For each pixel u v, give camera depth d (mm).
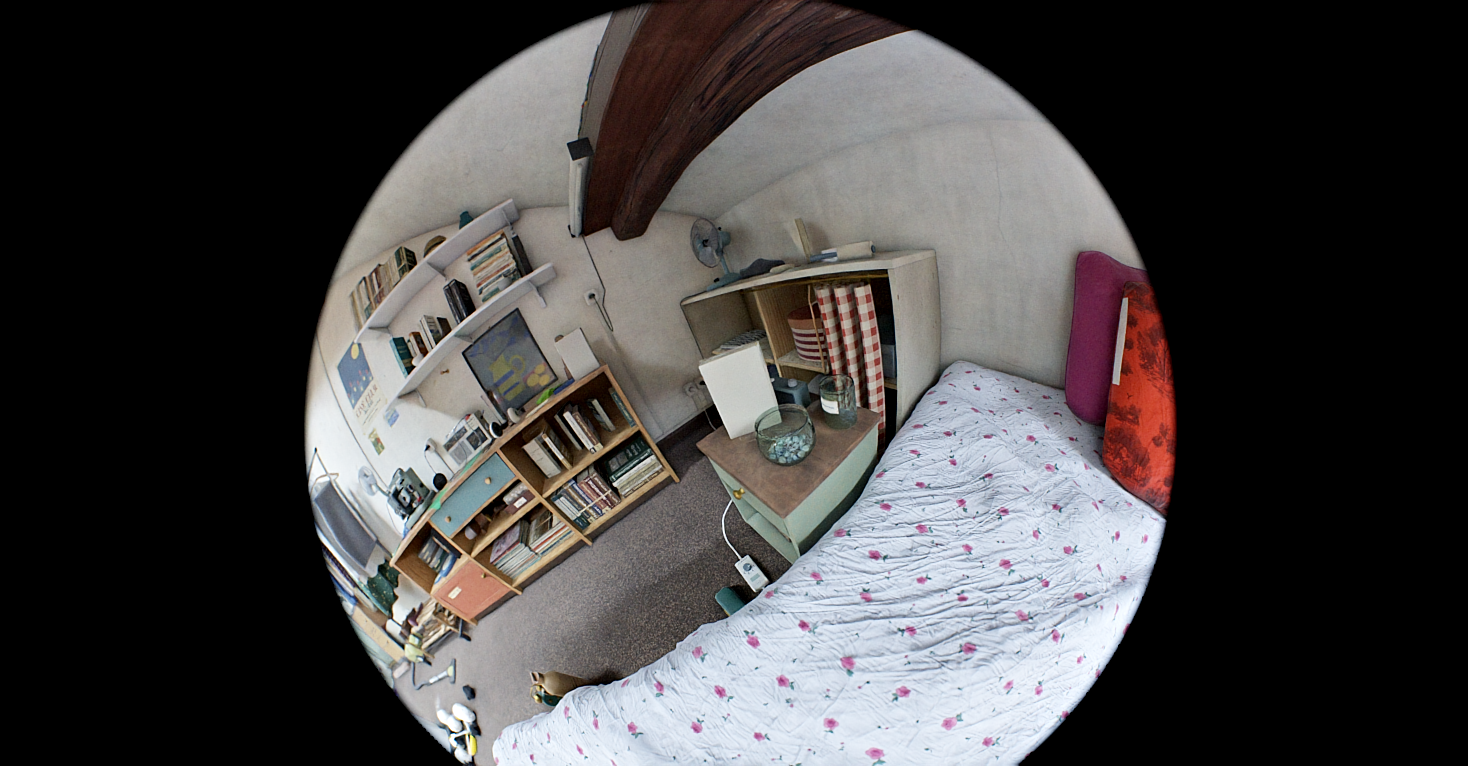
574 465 1036
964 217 398
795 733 169
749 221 1101
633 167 521
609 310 1163
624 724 191
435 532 605
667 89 204
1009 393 480
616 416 1338
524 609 818
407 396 504
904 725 118
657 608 761
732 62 122
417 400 600
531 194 570
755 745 164
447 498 607
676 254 1247
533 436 1029
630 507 1240
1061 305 274
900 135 332
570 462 1026
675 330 1417
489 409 916
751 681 258
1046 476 263
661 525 1108
